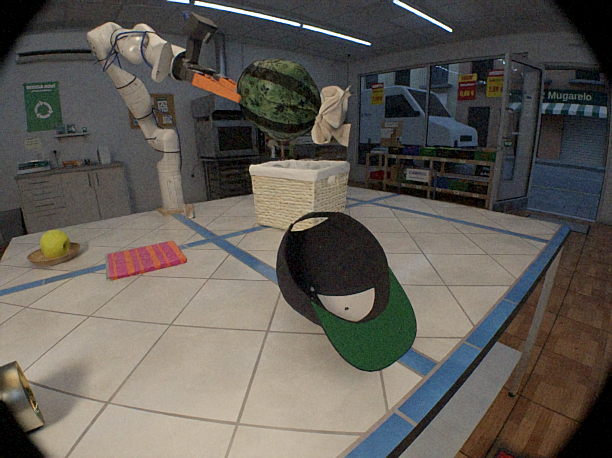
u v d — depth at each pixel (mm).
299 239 542
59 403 332
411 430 309
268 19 3694
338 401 353
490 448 984
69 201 3261
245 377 393
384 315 446
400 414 330
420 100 8373
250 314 535
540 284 2126
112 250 848
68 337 463
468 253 773
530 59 3749
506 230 941
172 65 685
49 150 3373
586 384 1171
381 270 507
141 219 1167
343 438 305
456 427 868
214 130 4020
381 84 5818
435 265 710
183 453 287
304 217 489
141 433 306
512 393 1194
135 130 3992
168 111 4205
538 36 3569
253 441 303
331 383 381
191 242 902
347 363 415
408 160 8772
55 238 748
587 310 1743
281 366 412
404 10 3375
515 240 852
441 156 4730
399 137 5651
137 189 4192
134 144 4027
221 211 1257
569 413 1045
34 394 339
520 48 3807
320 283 566
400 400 349
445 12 3347
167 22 3534
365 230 532
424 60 4974
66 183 3200
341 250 575
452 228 974
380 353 408
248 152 4431
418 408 336
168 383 380
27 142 3188
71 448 274
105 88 3619
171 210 1235
